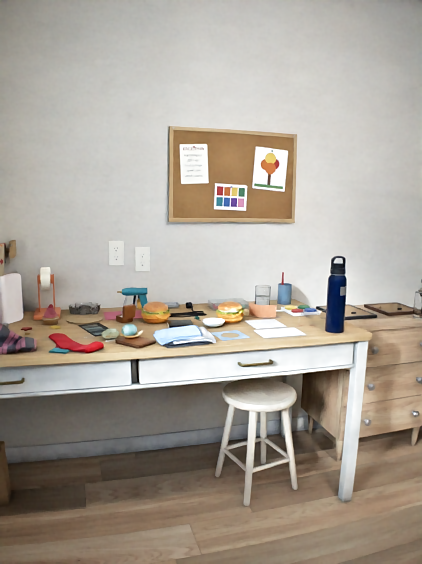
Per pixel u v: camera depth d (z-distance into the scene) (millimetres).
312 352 1771
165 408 2360
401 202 2553
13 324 1844
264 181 2290
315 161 2365
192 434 2415
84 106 2009
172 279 2258
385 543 1659
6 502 1847
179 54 2084
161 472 2163
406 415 2282
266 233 2355
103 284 2168
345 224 2474
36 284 2081
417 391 2276
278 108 2262
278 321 1975
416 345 2223
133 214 2153
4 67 1882
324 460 2282
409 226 2595
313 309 2119
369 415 2212
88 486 2023
